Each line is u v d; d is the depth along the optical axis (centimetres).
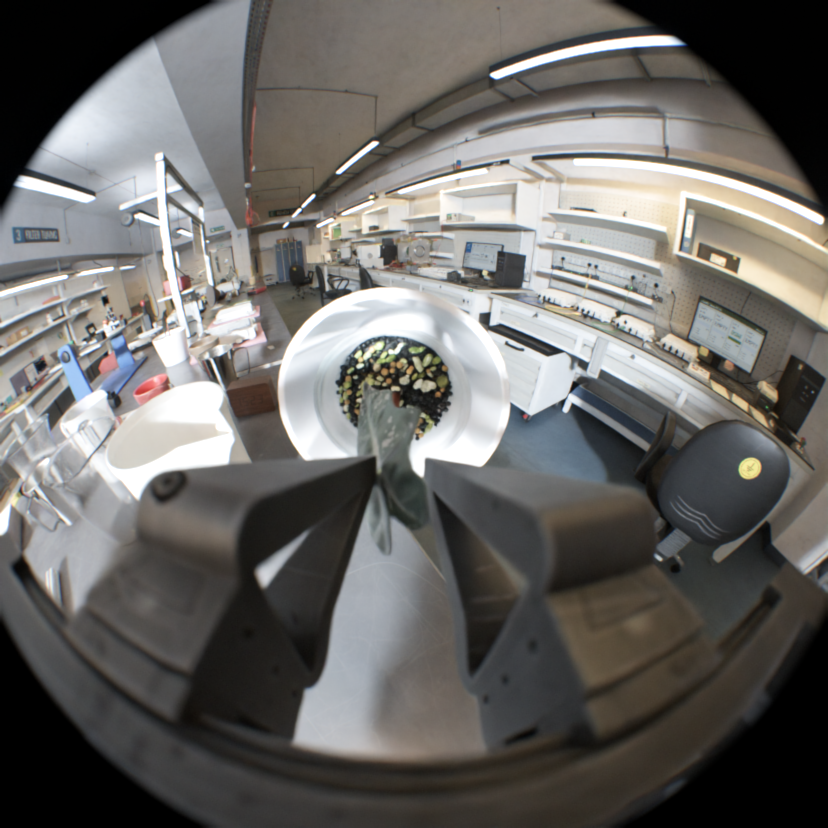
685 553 89.9
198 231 142.5
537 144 143.0
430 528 122.5
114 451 17.0
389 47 73.4
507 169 193.8
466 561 6.0
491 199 225.9
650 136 67.4
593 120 91.7
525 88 99.4
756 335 66.2
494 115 153.2
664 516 73.6
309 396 19.9
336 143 270.0
